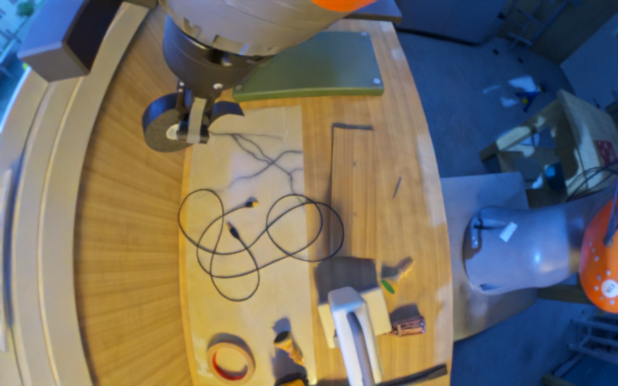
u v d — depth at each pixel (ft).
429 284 1.296
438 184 1.456
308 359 1.174
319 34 1.656
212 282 1.262
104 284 0.665
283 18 0.215
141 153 1.011
